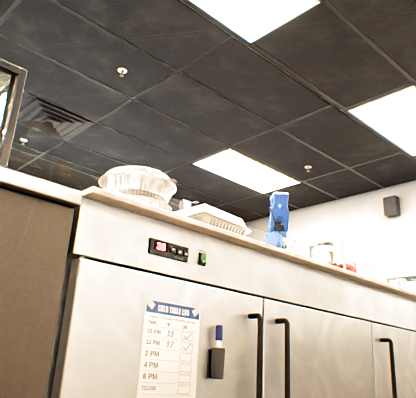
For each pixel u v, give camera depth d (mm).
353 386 1681
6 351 935
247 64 3736
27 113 4632
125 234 1177
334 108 4254
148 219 1235
